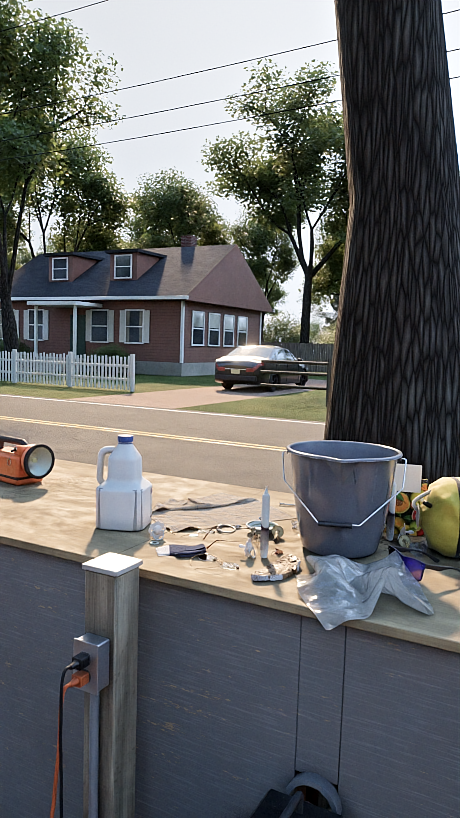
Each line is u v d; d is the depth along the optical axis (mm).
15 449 2386
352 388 3858
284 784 1446
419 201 3706
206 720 1533
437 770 1280
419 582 1521
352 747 1362
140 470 1912
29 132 19425
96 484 2452
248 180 45661
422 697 1284
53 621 1747
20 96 22112
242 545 1666
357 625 1307
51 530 1843
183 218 49966
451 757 1266
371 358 3788
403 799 1318
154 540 1780
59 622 1737
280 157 41381
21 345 30986
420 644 1279
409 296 3699
